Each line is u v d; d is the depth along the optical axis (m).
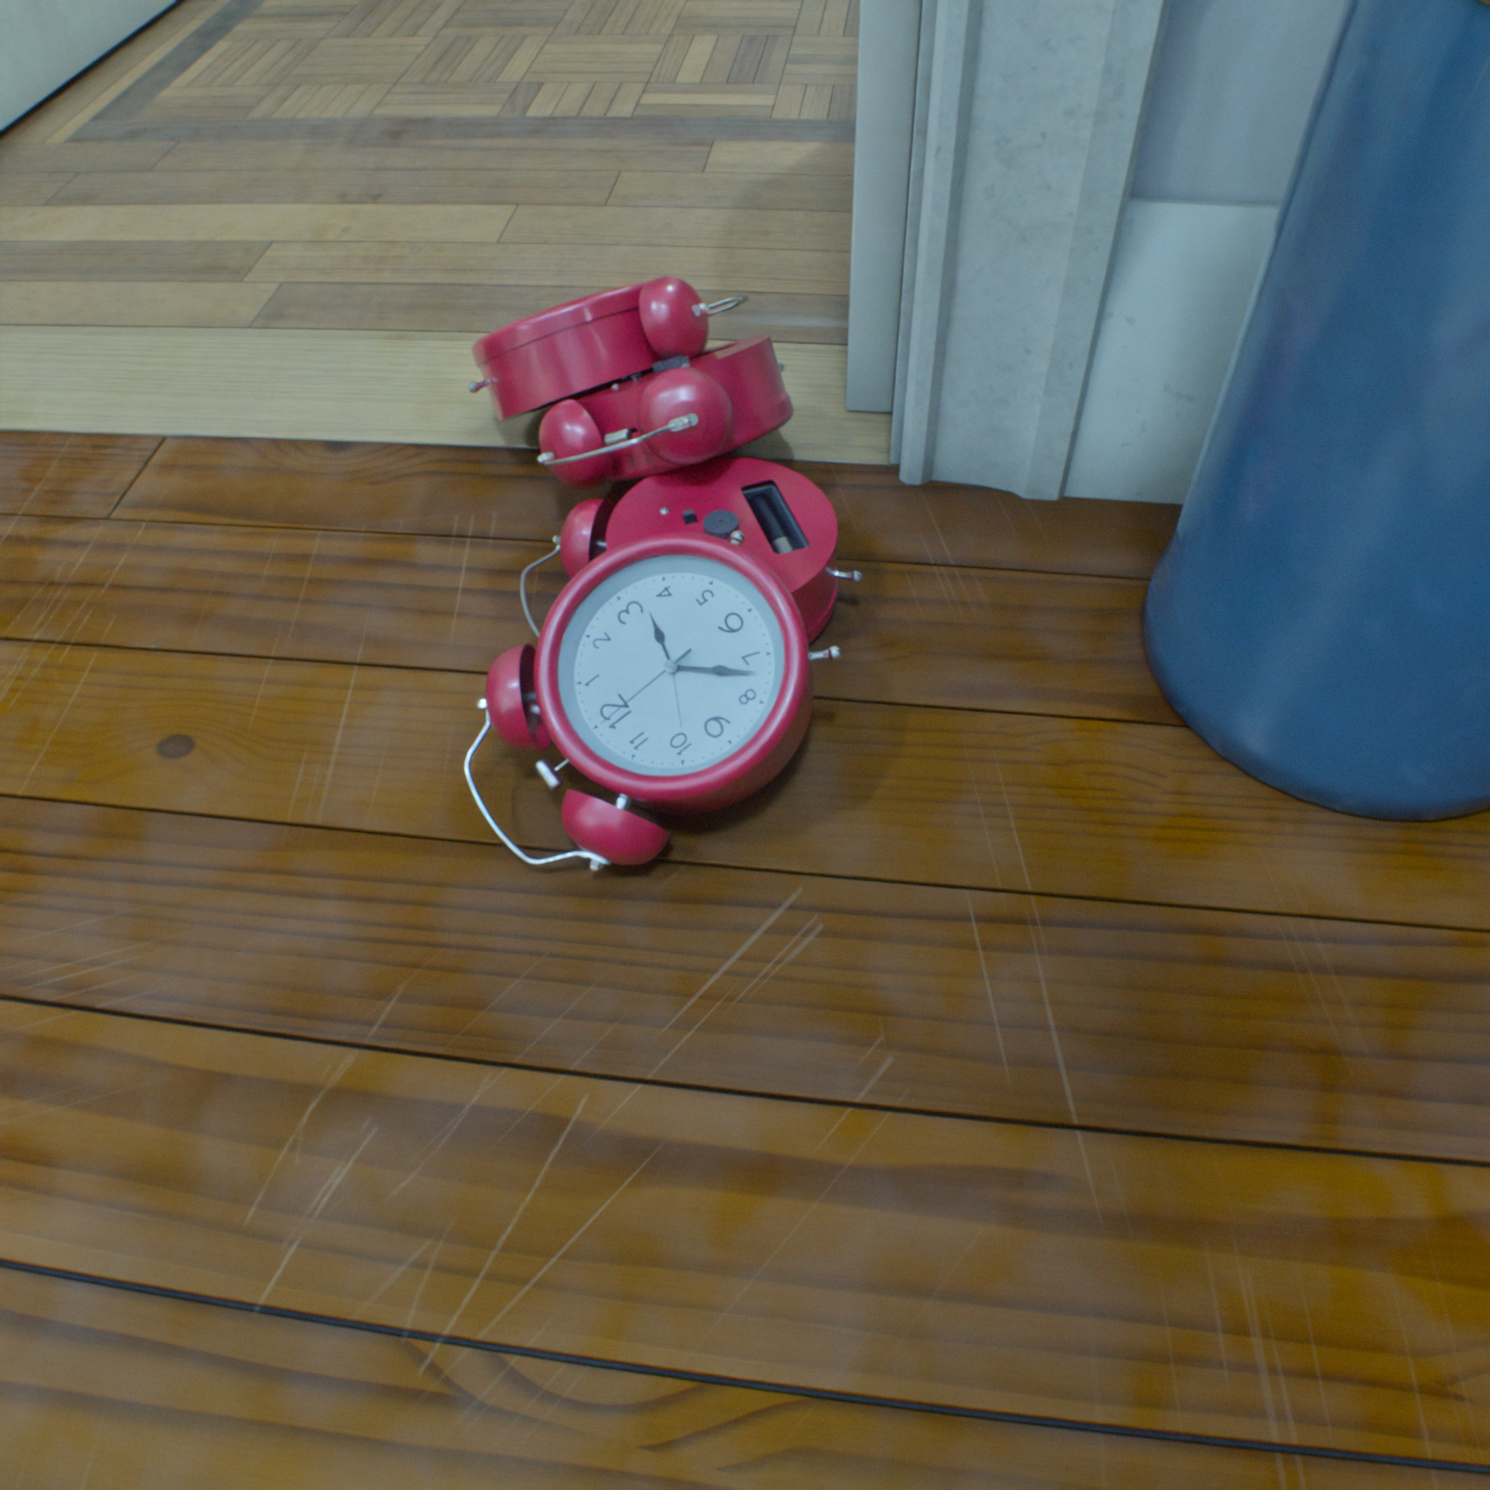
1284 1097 0.404
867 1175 0.393
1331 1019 0.422
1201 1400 0.344
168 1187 0.397
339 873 0.480
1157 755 0.505
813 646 0.554
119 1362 0.361
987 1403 0.347
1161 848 0.474
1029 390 0.572
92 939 0.463
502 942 0.457
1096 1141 0.397
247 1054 0.429
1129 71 0.445
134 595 0.596
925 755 0.509
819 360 0.708
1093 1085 0.411
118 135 0.987
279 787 0.511
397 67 1.055
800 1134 0.404
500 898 0.470
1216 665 0.484
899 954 0.447
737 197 0.853
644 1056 0.424
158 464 0.669
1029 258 0.520
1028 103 0.468
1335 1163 0.388
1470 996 0.426
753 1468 0.338
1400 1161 0.388
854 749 0.513
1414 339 0.341
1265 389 0.408
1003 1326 0.361
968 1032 0.426
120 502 0.648
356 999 0.443
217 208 0.882
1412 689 0.423
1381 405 0.361
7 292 0.813
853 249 0.593
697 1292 0.371
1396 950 0.439
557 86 1.006
